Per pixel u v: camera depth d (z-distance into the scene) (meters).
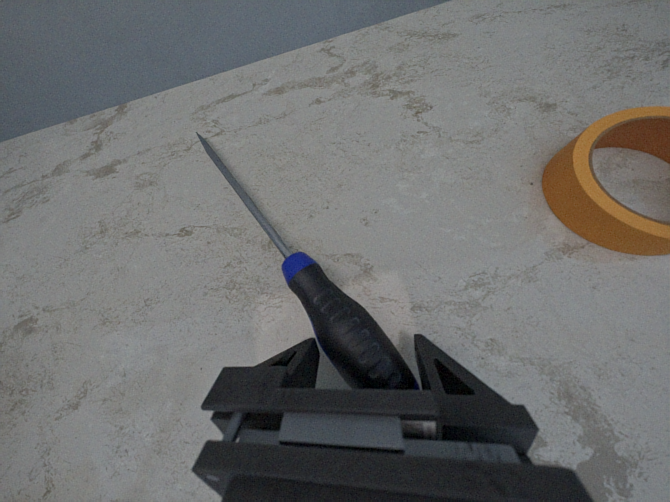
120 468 0.153
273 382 0.083
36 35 0.293
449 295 0.148
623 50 0.180
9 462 0.170
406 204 0.174
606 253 0.139
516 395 0.126
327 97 0.226
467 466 0.053
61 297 0.210
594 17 0.195
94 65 0.333
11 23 0.279
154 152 0.250
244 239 0.192
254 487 0.060
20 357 0.198
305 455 0.061
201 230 0.204
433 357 0.105
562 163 0.144
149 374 0.170
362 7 0.323
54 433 0.170
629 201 0.145
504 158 0.170
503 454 0.059
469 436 0.082
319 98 0.227
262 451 0.064
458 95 0.196
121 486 0.150
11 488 0.163
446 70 0.208
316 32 0.341
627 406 0.116
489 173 0.169
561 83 0.181
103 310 0.197
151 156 0.249
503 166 0.169
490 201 0.162
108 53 0.323
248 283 0.178
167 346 0.175
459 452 0.061
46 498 0.156
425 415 0.064
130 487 0.148
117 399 0.169
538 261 0.144
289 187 0.200
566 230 0.147
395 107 0.205
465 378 0.093
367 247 0.169
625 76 0.173
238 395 0.081
